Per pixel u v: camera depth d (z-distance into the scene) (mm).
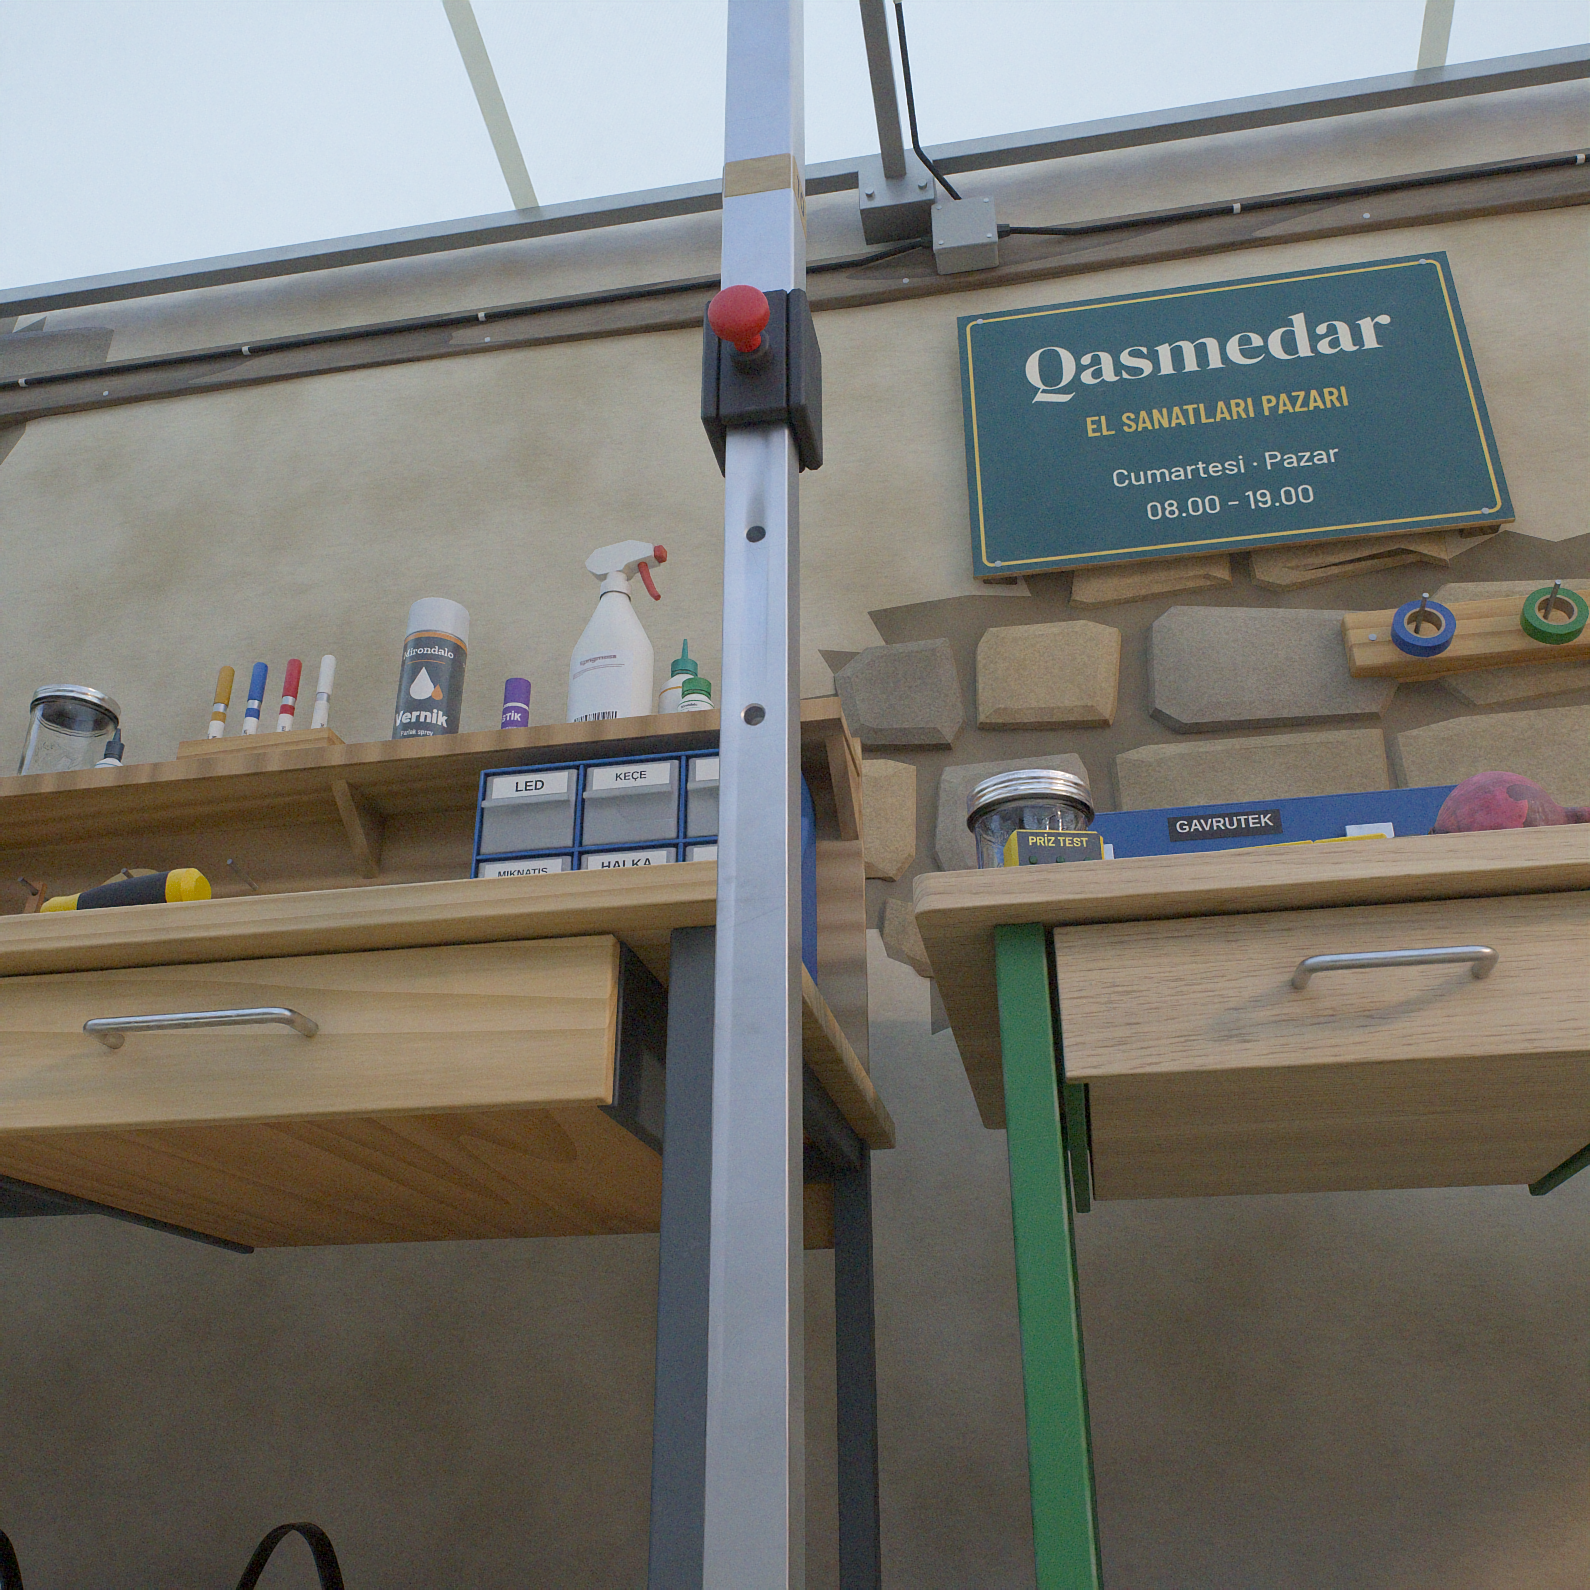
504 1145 898
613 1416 1412
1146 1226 1404
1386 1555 1258
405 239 2076
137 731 1871
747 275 778
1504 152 1877
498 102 1950
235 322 2166
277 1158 928
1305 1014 819
